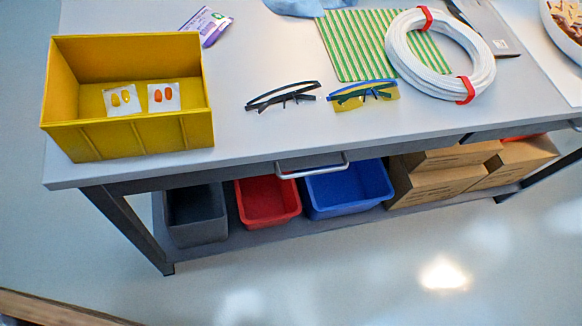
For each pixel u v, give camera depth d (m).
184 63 0.554
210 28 0.638
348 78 0.651
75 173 0.470
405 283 1.335
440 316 1.295
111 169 0.482
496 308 1.349
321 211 1.053
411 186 1.100
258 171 0.641
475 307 1.336
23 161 1.312
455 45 0.770
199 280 1.209
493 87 0.719
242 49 0.646
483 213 1.564
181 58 0.543
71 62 0.498
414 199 1.234
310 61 0.662
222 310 1.174
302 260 1.309
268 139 0.554
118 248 1.216
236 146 0.537
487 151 1.079
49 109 0.416
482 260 1.444
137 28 0.626
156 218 1.121
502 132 0.785
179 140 0.490
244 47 0.649
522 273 1.446
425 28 0.751
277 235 1.163
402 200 1.201
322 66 0.661
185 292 1.182
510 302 1.372
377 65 0.684
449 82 0.647
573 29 0.781
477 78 0.675
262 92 0.602
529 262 1.478
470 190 1.374
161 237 1.093
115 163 0.488
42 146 1.355
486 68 0.695
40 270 1.139
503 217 1.572
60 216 1.235
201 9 0.669
